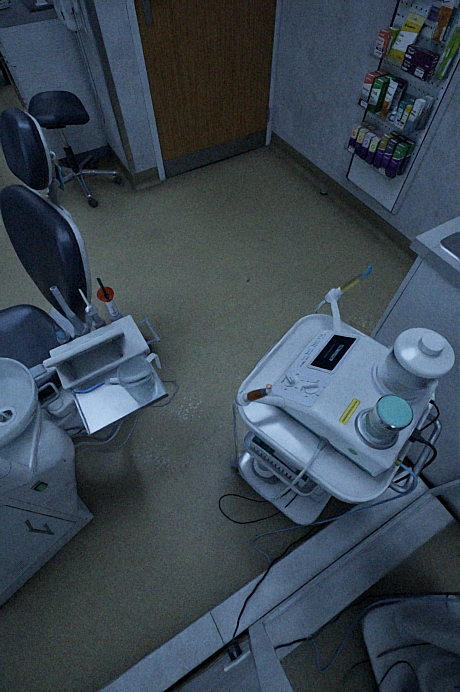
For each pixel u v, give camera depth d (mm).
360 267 2158
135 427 1621
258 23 2197
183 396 1703
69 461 1031
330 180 2490
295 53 2270
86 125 2588
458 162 1689
